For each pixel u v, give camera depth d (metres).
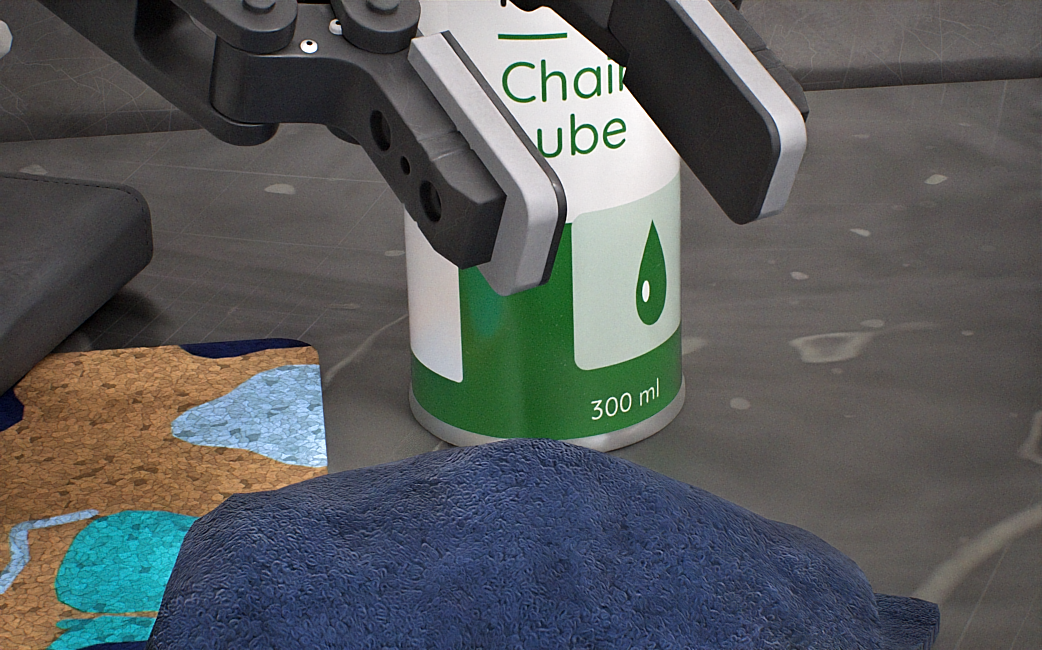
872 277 0.713
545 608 0.466
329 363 0.675
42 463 0.624
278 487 0.611
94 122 0.837
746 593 0.483
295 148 0.810
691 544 0.486
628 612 0.471
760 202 0.426
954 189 0.767
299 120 0.423
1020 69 0.862
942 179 0.774
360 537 0.468
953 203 0.757
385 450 0.632
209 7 0.410
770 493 0.607
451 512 0.472
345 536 0.467
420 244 0.621
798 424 0.638
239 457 0.624
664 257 0.622
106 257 0.691
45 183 0.715
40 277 0.664
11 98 0.831
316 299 0.710
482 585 0.465
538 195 0.398
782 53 0.851
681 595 0.477
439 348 0.626
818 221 0.748
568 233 0.603
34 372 0.668
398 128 0.410
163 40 0.431
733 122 0.425
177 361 0.672
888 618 0.547
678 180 0.624
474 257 0.408
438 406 0.634
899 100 0.833
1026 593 0.565
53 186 0.713
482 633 0.461
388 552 0.466
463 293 0.615
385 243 0.743
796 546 0.502
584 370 0.618
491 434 0.626
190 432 0.637
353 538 0.467
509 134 0.404
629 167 0.604
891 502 0.602
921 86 0.844
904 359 0.668
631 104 0.598
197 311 0.705
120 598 0.568
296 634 0.455
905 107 0.827
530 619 0.464
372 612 0.458
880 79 0.858
